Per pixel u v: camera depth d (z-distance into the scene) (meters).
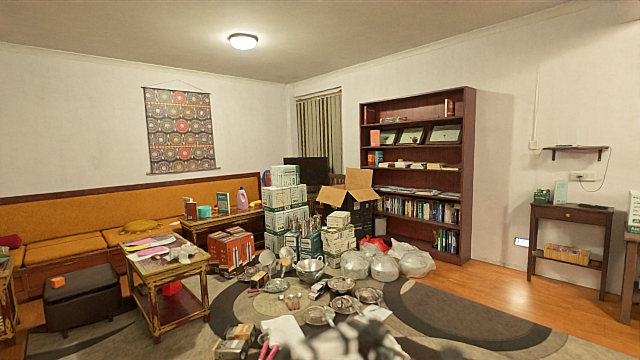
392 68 4.157
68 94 3.605
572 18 2.716
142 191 4.139
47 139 3.502
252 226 4.631
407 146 3.747
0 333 2.217
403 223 4.282
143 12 2.587
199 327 2.398
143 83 4.151
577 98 2.752
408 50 3.871
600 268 2.591
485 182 3.422
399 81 4.099
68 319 2.253
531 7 2.745
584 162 2.765
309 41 3.447
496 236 3.399
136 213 4.104
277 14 2.714
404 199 4.050
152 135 4.260
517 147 3.149
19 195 3.339
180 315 2.391
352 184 4.458
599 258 2.762
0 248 2.922
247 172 5.400
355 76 4.661
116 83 3.933
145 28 2.926
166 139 4.396
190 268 2.326
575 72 2.742
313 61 4.275
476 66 3.357
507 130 3.200
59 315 2.214
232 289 3.023
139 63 4.043
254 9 2.600
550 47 2.855
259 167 5.571
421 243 3.951
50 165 3.536
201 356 2.062
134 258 2.378
